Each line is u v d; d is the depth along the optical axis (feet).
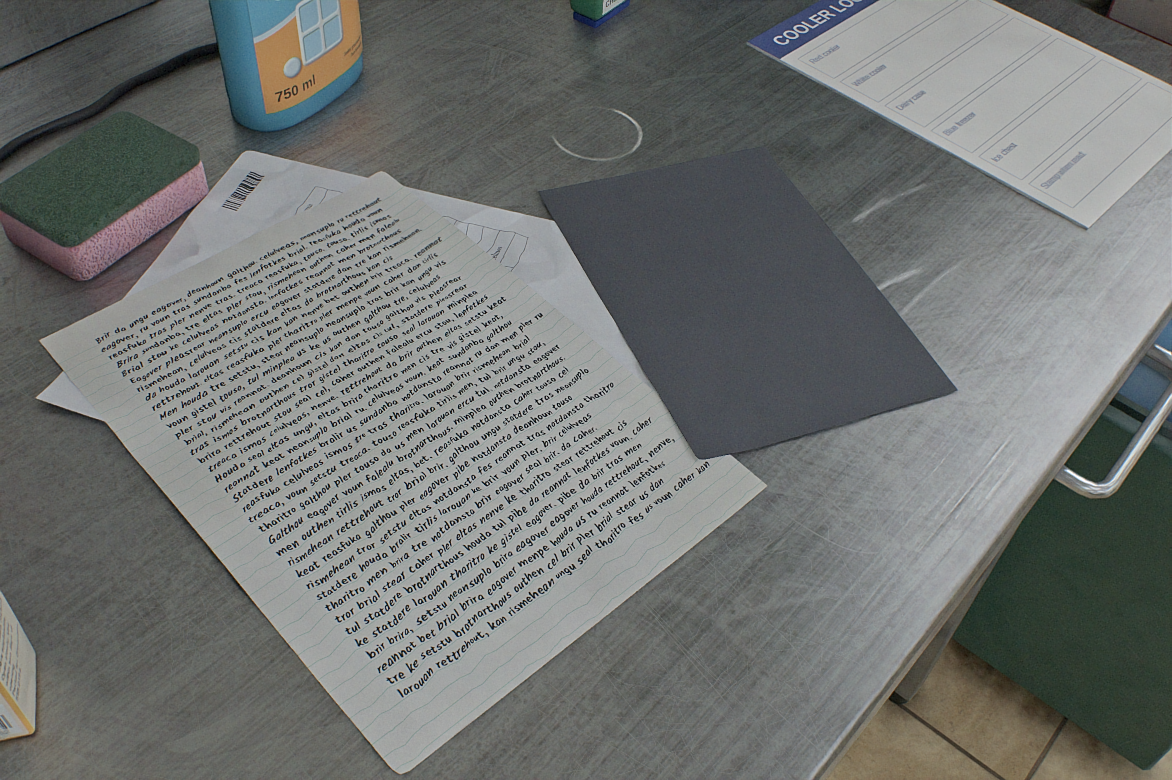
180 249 2.003
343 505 1.654
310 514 1.639
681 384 1.855
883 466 1.777
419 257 2.017
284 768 1.403
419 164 2.203
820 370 1.900
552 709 1.477
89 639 1.501
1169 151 2.385
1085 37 2.678
